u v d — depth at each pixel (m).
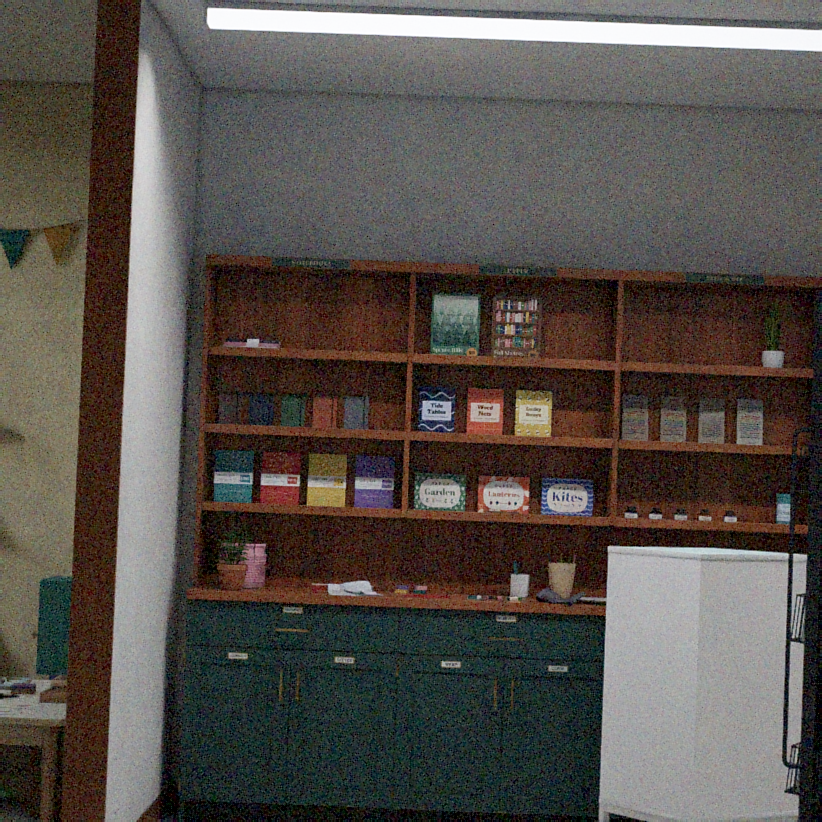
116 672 6.471
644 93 7.864
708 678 6.784
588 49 7.113
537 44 7.065
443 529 8.000
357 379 8.024
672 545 7.989
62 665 6.433
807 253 8.049
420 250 8.066
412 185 8.075
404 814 7.643
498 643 7.611
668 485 7.997
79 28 7.097
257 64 7.599
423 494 7.971
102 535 6.320
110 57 6.371
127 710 6.748
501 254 8.062
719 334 8.015
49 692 6.800
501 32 6.588
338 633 7.619
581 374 8.015
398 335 8.028
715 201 8.060
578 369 7.937
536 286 8.029
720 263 8.051
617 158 8.070
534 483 8.003
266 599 7.606
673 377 8.011
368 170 8.079
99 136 6.363
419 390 8.020
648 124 8.073
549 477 8.003
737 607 6.860
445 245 8.065
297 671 7.582
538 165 8.072
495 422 7.968
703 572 6.771
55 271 8.078
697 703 6.753
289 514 8.009
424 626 7.616
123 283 6.346
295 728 7.608
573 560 7.932
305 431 7.824
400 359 7.829
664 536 7.990
